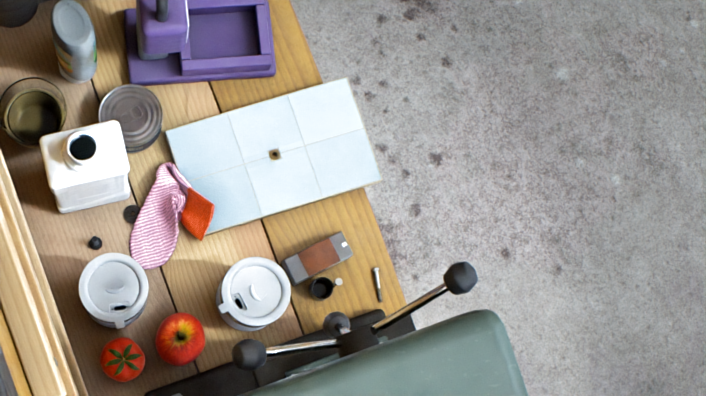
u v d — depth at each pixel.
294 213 1.487
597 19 2.405
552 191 2.400
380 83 2.403
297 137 1.469
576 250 2.398
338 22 2.404
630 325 2.396
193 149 1.469
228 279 1.371
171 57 1.470
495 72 2.403
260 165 1.469
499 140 2.401
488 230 2.399
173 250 1.479
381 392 0.909
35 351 0.774
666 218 2.399
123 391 1.484
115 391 1.484
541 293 2.397
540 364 2.395
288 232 1.486
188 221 1.468
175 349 1.426
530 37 2.404
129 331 1.485
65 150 1.297
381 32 2.404
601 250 2.398
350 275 1.486
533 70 2.403
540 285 2.397
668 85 2.403
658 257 2.398
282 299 1.371
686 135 2.402
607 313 2.396
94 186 1.361
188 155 1.469
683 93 2.403
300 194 1.469
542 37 2.404
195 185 1.469
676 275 2.398
